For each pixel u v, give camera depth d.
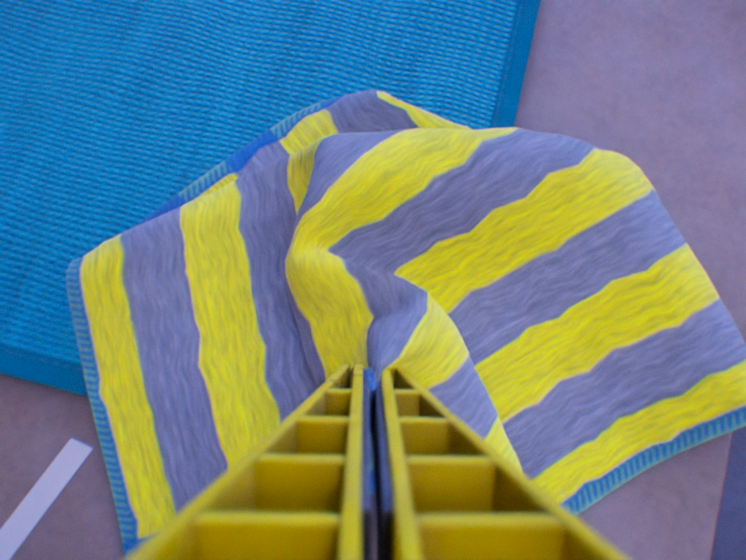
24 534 0.122
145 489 0.121
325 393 0.088
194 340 0.124
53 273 0.133
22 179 0.139
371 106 0.133
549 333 0.126
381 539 0.056
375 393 0.092
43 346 0.128
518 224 0.123
